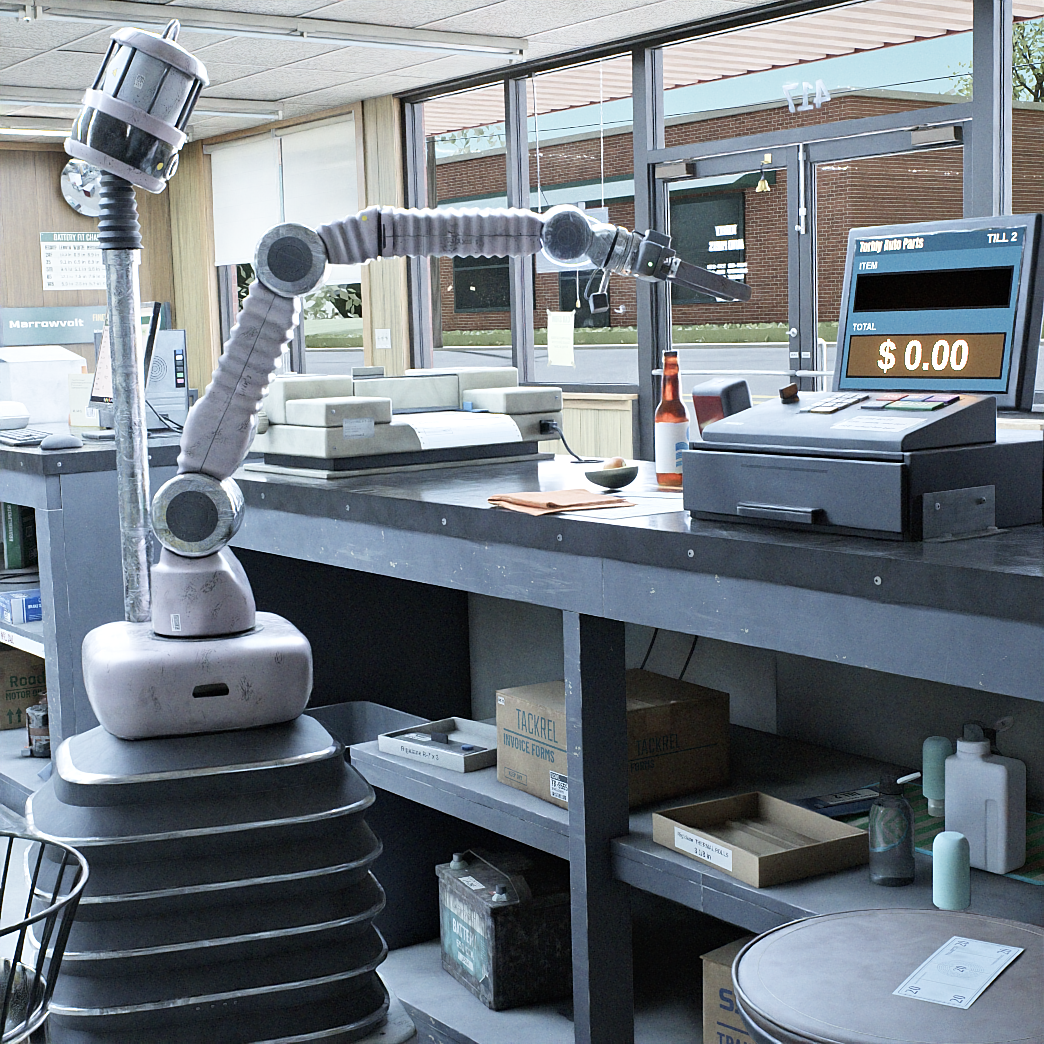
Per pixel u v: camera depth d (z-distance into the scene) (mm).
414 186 9839
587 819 2517
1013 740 2717
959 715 2801
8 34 7507
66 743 2562
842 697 3012
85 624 4258
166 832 2368
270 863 2428
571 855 2548
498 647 3866
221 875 2403
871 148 7027
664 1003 2943
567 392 8970
